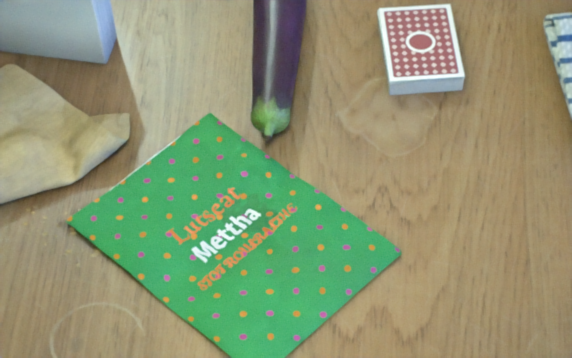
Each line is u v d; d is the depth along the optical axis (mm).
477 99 1149
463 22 1204
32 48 1184
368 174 1104
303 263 1041
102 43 1162
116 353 1008
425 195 1089
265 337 1004
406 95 1154
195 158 1115
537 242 1059
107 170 1113
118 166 1115
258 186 1095
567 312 1019
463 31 1197
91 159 1098
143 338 1015
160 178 1105
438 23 1177
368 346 1006
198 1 1228
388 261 1047
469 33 1196
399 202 1086
